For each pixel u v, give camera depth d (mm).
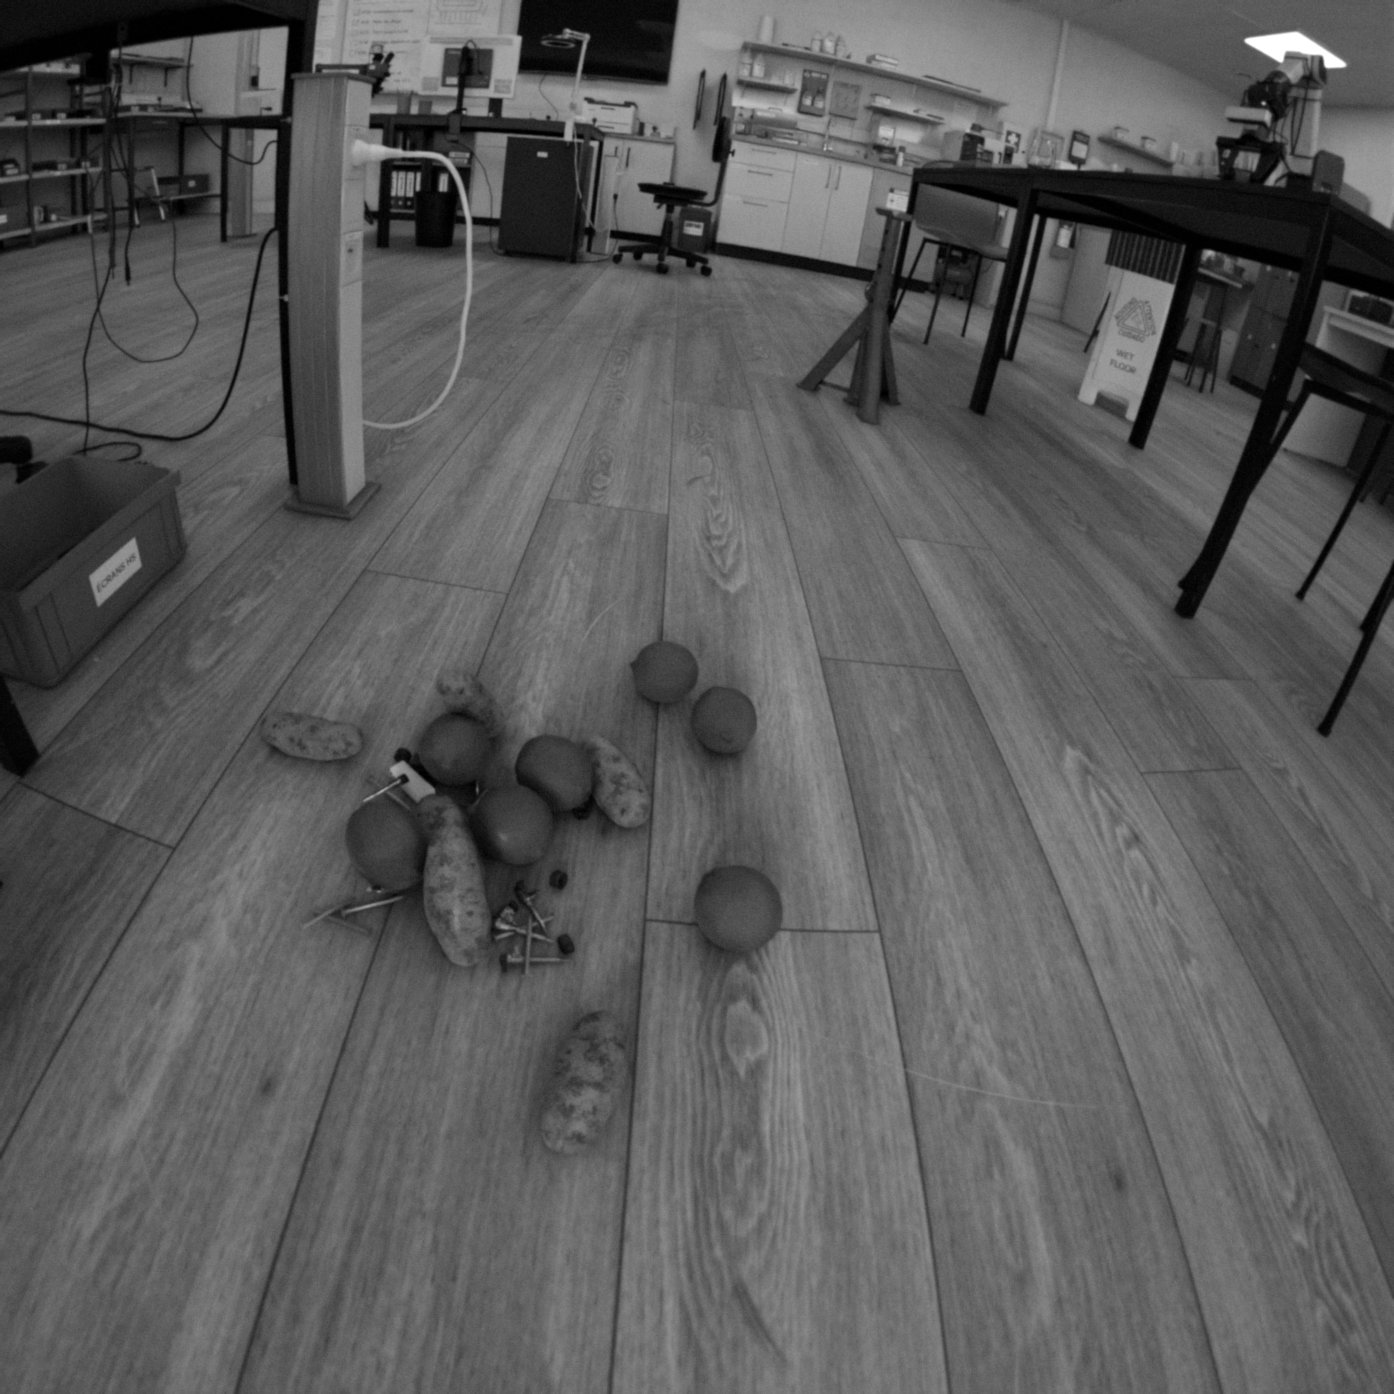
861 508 1216
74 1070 267
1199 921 462
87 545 600
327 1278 211
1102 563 1140
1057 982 426
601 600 866
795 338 2512
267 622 725
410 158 4962
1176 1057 346
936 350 2804
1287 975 388
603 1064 343
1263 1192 224
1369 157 3153
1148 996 401
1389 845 503
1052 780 642
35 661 533
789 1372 189
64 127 3651
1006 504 1333
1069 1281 213
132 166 4007
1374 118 3027
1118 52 4407
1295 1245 178
